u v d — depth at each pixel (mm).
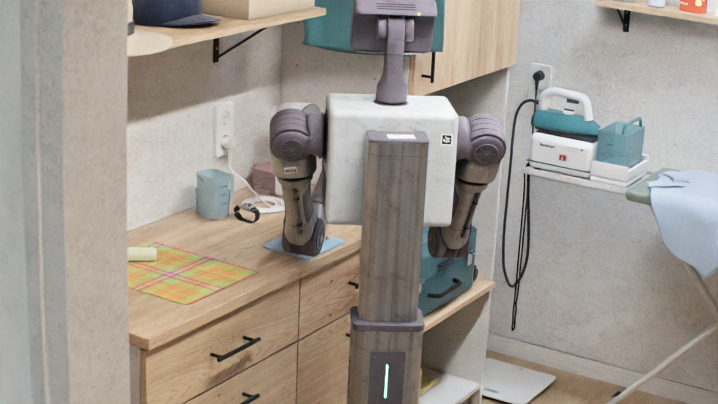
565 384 4851
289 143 3018
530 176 4864
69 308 1614
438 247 3276
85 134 1578
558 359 4973
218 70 3708
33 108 1553
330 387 3580
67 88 1535
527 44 4746
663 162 4566
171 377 2948
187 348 2979
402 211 2908
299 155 3040
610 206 4716
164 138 3563
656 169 4587
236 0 3337
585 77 4654
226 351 3117
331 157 2971
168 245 3401
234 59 3762
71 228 1589
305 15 3485
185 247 3399
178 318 2948
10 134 1606
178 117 3596
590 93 4658
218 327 3069
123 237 1678
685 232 4030
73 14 1517
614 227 4726
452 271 4274
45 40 1526
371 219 2913
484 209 4463
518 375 4858
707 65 4396
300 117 3049
